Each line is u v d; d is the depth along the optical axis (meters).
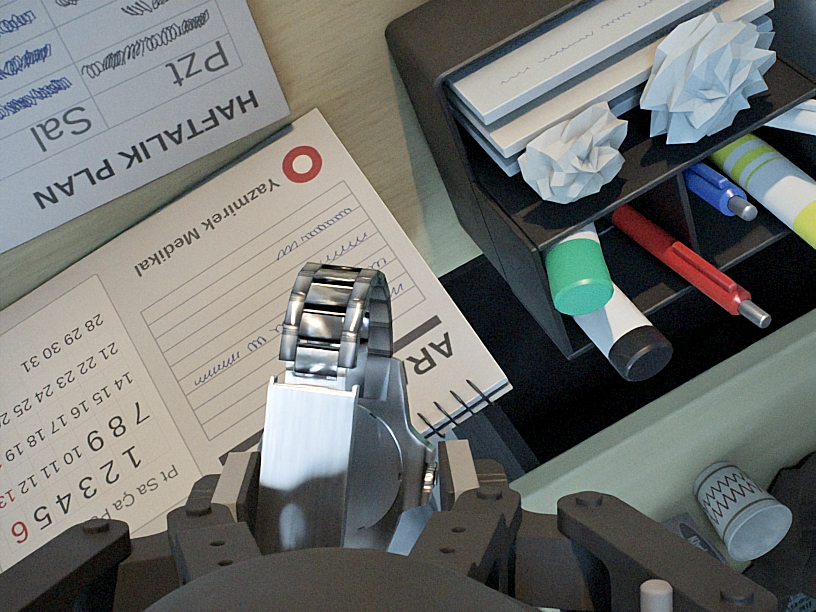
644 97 0.442
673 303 1.646
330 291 0.261
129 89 0.457
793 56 0.502
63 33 0.435
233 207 0.488
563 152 0.433
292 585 0.143
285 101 0.486
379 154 0.526
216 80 0.469
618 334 0.465
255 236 0.480
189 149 0.481
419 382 0.437
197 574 0.200
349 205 0.475
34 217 0.471
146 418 0.458
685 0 0.450
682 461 1.223
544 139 0.435
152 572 0.234
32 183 0.463
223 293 0.473
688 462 1.228
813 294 1.405
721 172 0.535
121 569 0.232
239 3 0.455
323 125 0.494
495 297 1.511
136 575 0.233
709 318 1.692
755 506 1.188
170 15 0.447
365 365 0.288
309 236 0.474
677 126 0.448
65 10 0.431
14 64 0.434
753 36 0.436
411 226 0.555
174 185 0.495
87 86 0.450
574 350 0.493
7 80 0.437
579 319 0.482
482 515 0.219
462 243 0.572
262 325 0.463
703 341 1.700
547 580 0.236
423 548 0.206
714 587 0.197
